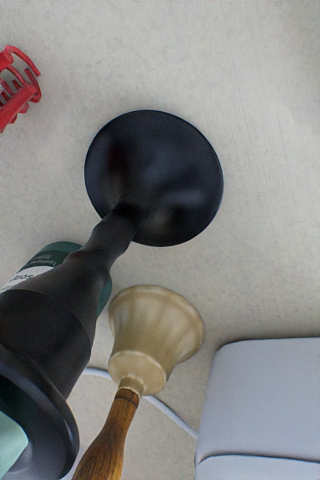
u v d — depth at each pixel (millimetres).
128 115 228
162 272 285
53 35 224
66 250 278
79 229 288
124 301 297
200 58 208
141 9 204
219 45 202
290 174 224
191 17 199
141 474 430
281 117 211
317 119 206
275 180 228
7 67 234
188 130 222
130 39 213
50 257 269
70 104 241
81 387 383
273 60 198
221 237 257
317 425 206
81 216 281
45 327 111
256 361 258
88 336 123
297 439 203
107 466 206
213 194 236
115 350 270
